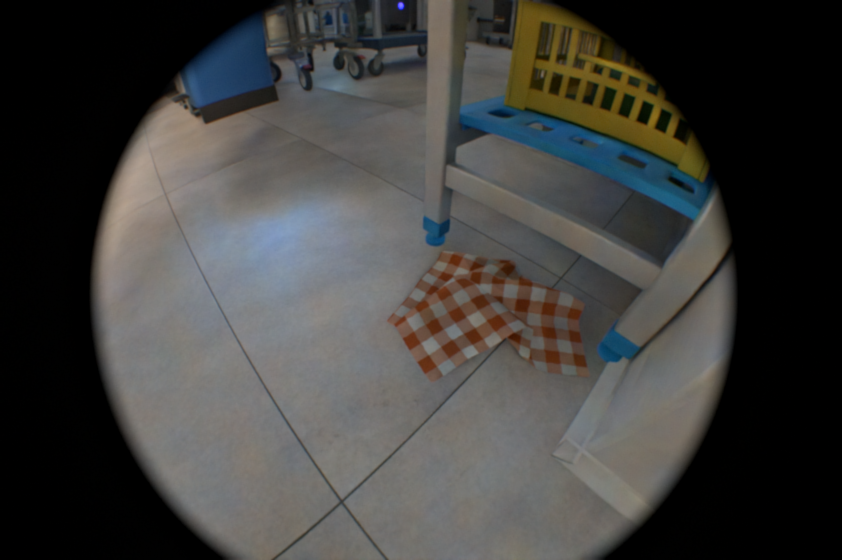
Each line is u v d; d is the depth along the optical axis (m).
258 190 0.670
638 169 0.276
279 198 0.640
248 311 0.424
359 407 0.330
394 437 0.308
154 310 0.425
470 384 0.348
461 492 0.271
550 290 0.399
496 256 0.502
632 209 0.613
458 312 0.408
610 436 0.234
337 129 0.939
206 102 1.051
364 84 1.419
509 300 0.416
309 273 0.477
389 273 0.475
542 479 0.276
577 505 0.256
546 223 0.336
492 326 0.388
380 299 0.438
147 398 0.326
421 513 0.259
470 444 0.302
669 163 0.297
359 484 0.277
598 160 0.286
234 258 0.505
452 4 0.255
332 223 0.570
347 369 0.362
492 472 0.283
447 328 0.395
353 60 1.418
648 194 0.264
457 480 0.279
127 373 0.348
